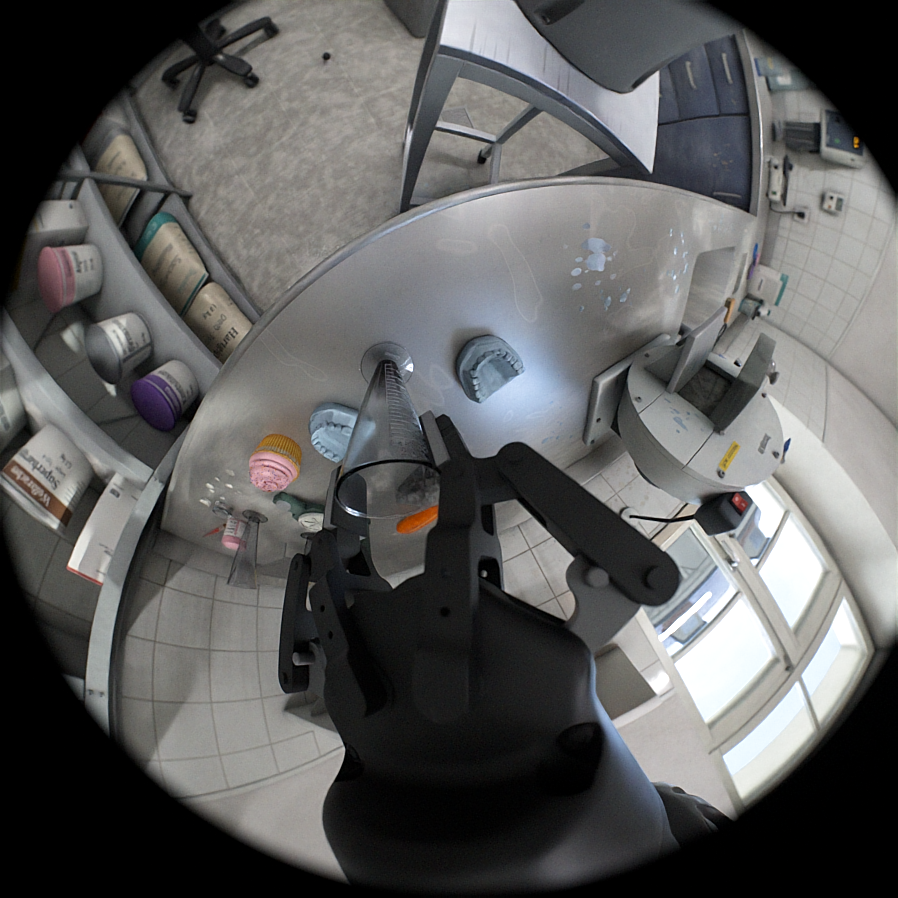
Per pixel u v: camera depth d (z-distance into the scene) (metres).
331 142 0.232
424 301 0.149
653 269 0.187
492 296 0.165
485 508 0.068
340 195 0.418
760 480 0.088
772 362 0.167
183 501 0.132
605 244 0.150
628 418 0.257
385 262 0.117
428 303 0.151
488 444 0.315
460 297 0.157
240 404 0.127
